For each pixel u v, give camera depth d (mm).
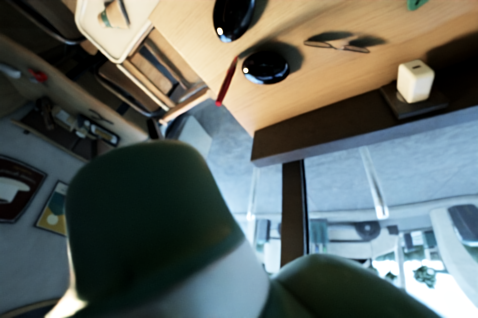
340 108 276
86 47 733
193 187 56
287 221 298
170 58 710
